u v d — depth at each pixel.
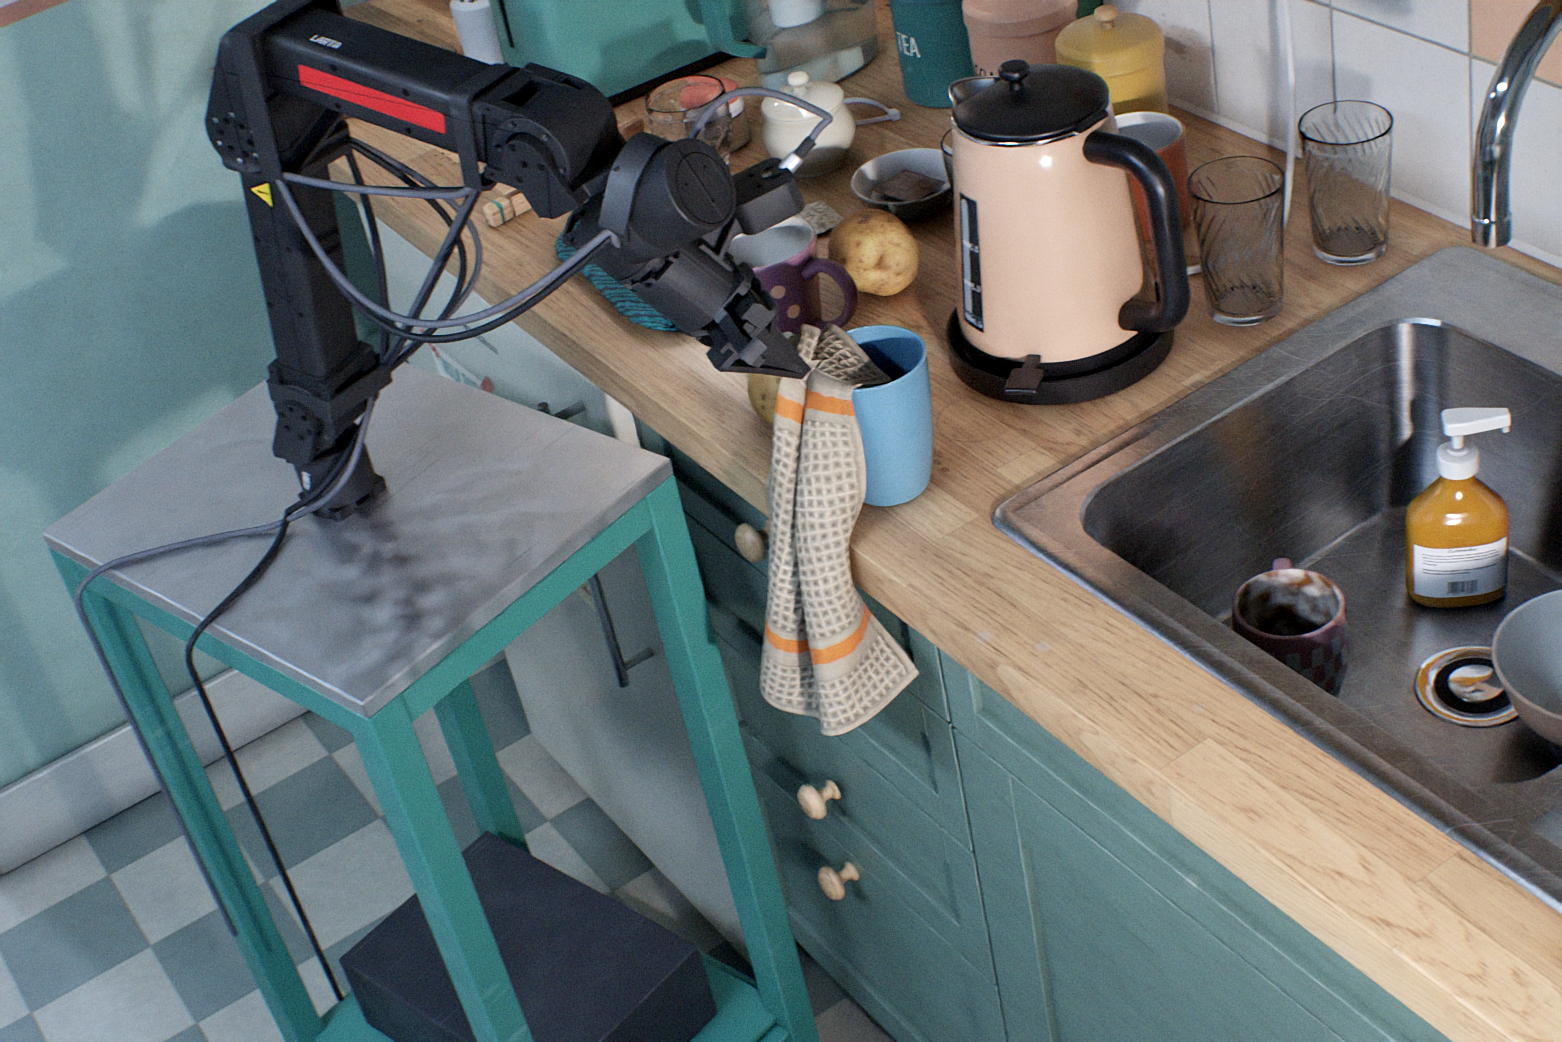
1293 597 1.598
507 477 1.772
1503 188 1.330
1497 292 1.674
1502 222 1.342
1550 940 1.164
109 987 2.634
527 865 2.215
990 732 1.614
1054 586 1.490
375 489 1.783
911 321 1.800
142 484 1.869
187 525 1.803
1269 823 1.275
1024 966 1.771
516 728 2.893
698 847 2.369
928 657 1.647
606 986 2.062
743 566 1.899
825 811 1.949
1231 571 1.680
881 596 1.564
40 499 2.662
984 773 1.658
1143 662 1.410
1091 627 1.448
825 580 1.564
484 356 2.199
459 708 2.240
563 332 1.892
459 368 2.294
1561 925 1.171
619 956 2.090
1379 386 1.695
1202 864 1.437
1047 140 1.562
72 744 2.830
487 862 2.229
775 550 1.602
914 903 1.927
